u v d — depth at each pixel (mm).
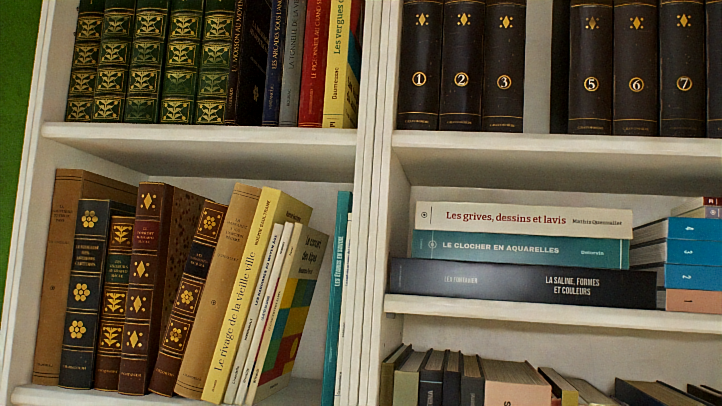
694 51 659
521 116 688
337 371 673
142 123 743
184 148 758
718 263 622
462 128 683
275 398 745
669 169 702
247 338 695
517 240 657
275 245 704
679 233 630
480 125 743
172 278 765
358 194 666
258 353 702
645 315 616
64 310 737
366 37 687
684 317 611
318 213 947
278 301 701
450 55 698
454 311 642
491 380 662
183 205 787
